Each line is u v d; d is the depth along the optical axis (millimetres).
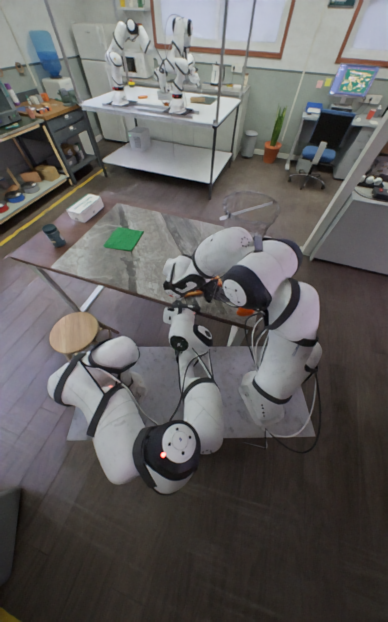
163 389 857
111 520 1075
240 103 3039
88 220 1357
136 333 1697
